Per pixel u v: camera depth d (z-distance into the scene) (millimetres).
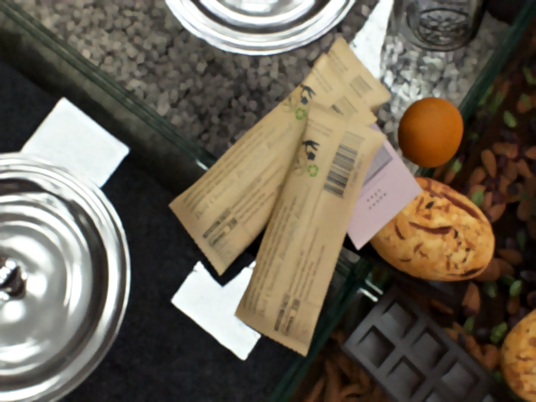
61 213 880
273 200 832
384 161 824
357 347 834
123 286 850
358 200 826
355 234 814
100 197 873
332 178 808
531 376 787
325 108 816
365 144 803
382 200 814
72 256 868
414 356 833
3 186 881
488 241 820
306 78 841
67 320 851
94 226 867
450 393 824
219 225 835
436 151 849
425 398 821
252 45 920
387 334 838
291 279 819
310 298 819
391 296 848
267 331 834
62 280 861
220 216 835
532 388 789
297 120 834
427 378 827
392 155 827
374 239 821
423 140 846
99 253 863
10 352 842
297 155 821
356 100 835
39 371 837
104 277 854
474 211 823
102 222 868
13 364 840
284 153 832
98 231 865
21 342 845
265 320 830
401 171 816
